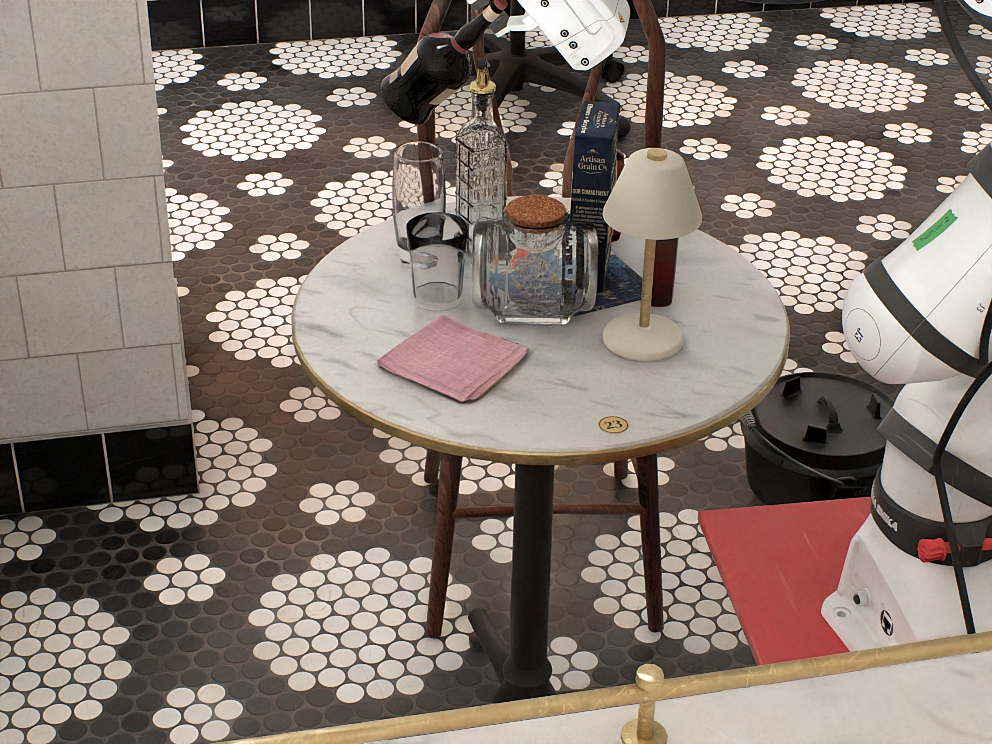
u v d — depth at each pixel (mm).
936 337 1279
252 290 3530
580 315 2000
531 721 924
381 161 4070
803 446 2757
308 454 3032
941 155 4157
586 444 1774
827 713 933
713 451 3061
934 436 1394
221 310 3459
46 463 2825
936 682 955
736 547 1616
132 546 2800
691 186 1833
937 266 1279
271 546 2806
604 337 1943
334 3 4687
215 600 2687
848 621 1512
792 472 2755
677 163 1815
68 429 2807
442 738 912
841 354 3353
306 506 2901
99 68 2480
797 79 4552
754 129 4267
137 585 2715
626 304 2024
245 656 2577
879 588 1472
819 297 3545
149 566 2756
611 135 1937
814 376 2937
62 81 2478
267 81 4479
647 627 2650
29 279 2641
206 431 3088
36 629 2620
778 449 2732
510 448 1769
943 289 1275
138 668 2550
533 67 4243
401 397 1844
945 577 1429
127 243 2645
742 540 1625
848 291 1336
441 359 1896
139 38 2468
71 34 2442
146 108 2530
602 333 1966
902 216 3871
